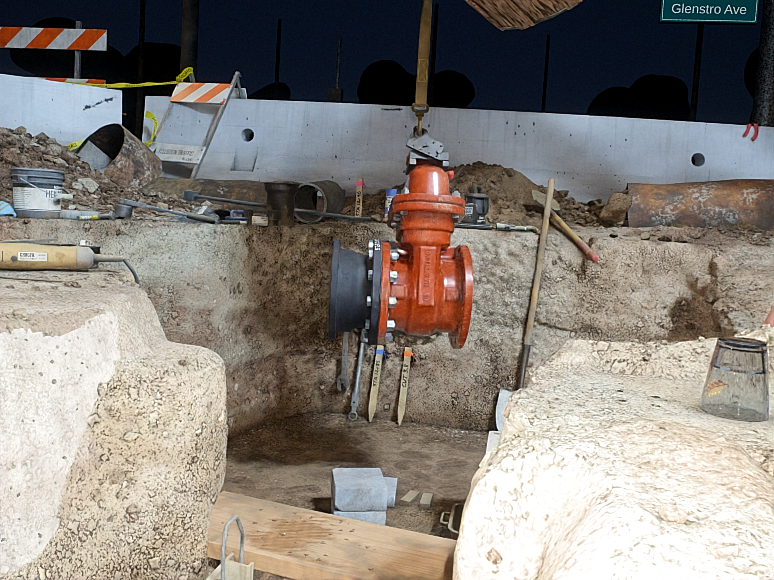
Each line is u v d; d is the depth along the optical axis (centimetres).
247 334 337.7
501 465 54.9
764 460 53.4
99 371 106.7
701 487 45.7
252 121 545.7
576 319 351.7
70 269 158.7
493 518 53.5
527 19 236.1
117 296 127.8
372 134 537.5
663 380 96.6
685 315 347.6
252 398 342.9
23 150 356.8
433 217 228.8
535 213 448.3
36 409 95.6
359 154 538.3
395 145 535.9
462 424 363.9
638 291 349.6
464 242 367.2
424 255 229.4
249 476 280.3
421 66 237.9
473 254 364.0
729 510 42.5
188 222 318.3
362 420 369.4
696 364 100.7
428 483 285.2
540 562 48.3
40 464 95.4
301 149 542.3
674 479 46.9
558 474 51.6
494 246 363.2
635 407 80.6
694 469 48.8
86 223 255.7
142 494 112.1
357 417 372.8
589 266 353.0
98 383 106.4
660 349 104.8
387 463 306.4
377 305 225.0
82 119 517.2
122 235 276.0
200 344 306.8
